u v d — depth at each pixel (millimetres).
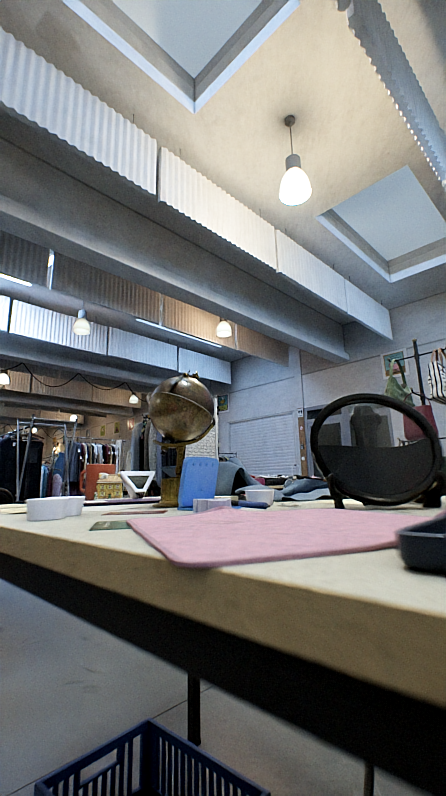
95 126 3209
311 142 3945
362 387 8063
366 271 6418
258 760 1092
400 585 142
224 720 1280
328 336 8041
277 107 3567
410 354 7458
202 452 3693
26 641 1980
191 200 3939
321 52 3118
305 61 3182
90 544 264
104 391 12531
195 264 5504
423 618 115
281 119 3686
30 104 2837
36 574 375
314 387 8902
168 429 690
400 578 152
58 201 4130
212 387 11433
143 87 3358
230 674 190
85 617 297
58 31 2930
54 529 359
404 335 7594
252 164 4200
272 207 4866
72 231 4085
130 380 9526
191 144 3934
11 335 7708
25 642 1967
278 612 151
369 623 126
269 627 153
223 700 1398
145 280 4886
